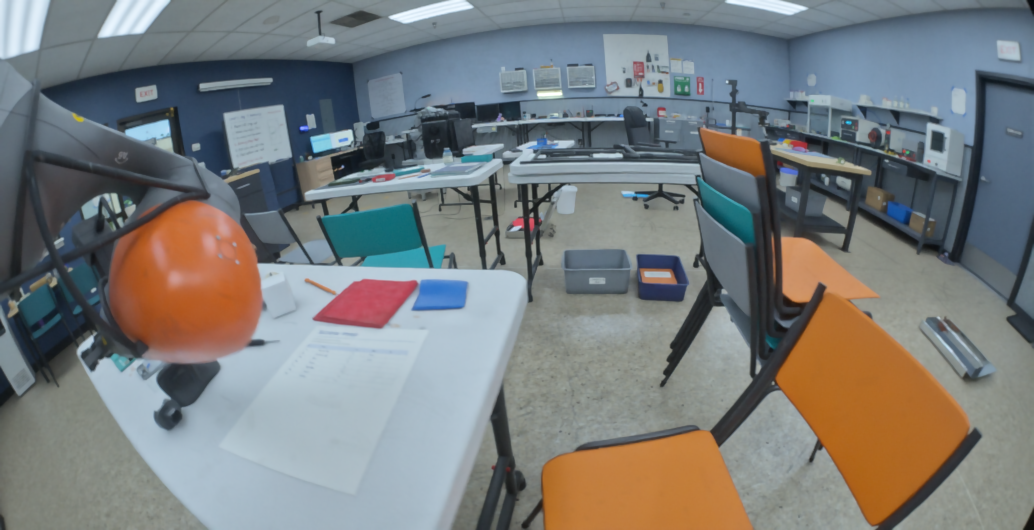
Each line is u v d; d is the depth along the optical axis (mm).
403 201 4626
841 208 3120
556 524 451
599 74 5653
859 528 436
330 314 546
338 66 6025
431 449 308
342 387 392
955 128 1199
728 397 1113
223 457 267
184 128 3019
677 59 5159
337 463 285
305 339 493
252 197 2617
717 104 5302
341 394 381
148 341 135
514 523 808
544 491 516
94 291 1902
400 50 6157
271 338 498
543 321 1765
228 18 2250
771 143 2688
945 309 1042
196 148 3263
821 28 3081
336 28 3885
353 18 3671
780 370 457
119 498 554
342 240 1132
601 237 2758
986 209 961
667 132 5335
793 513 605
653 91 5534
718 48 4834
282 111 4345
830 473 661
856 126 2660
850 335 332
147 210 148
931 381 174
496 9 4365
